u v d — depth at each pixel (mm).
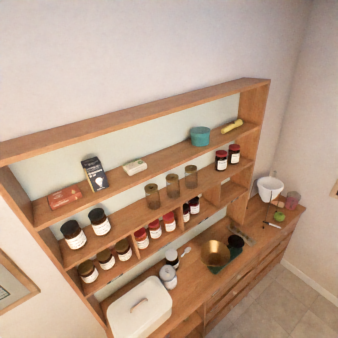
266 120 1422
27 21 521
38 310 968
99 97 705
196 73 899
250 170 1272
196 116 1002
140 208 966
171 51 786
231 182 1441
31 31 534
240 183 1394
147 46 724
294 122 1496
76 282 837
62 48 587
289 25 1122
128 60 708
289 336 1655
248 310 1840
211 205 1263
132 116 671
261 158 1634
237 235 1384
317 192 1556
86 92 674
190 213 1209
